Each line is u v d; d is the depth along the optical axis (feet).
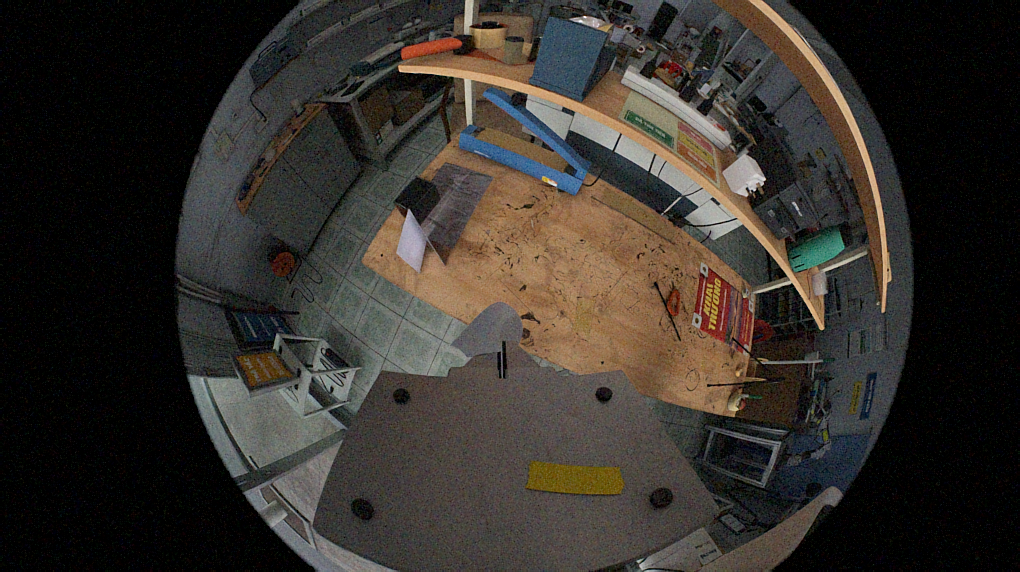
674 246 2.334
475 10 0.815
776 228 0.956
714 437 4.136
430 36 3.034
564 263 2.012
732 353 2.168
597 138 2.477
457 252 1.855
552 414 0.216
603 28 0.650
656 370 1.923
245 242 1.913
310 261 3.791
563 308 1.908
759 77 6.338
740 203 0.983
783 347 3.128
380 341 3.858
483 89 3.768
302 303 3.502
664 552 0.487
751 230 1.012
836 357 2.831
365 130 3.301
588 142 2.593
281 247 3.064
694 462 4.317
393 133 4.489
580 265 2.037
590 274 2.034
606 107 0.923
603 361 1.854
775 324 6.008
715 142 1.088
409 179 4.871
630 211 2.320
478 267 1.858
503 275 1.882
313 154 2.610
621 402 0.234
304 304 3.516
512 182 2.131
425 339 4.090
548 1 6.610
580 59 0.680
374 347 3.793
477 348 0.399
